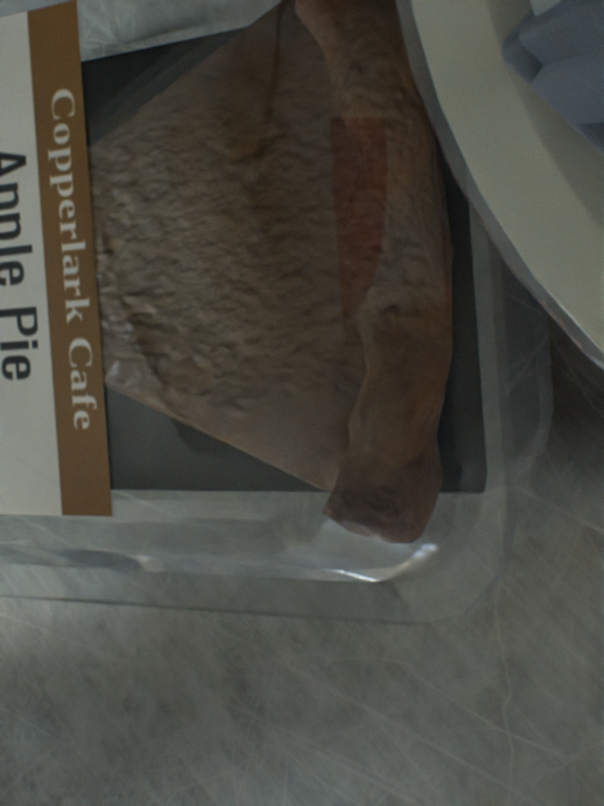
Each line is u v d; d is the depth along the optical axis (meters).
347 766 0.292
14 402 0.256
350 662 0.291
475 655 0.275
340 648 0.292
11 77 0.253
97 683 0.329
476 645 0.275
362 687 0.289
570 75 0.060
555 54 0.063
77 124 0.245
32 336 0.253
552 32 0.060
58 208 0.248
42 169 0.250
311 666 0.296
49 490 0.252
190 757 0.315
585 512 0.261
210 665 0.311
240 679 0.306
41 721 0.340
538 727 0.268
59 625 0.335
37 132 0.250
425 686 0.281
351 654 0.291
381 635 0.287
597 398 0.259
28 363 0.254
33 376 0.253
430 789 0.282
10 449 0.257
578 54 0.060
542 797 0.268
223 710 0.309
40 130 0.250
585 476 0.261
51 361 0.251
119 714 0.326
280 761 0.301
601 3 0.052
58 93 0.247
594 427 0.260
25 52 0.251
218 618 0.309
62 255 0.248
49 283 0.250
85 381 0.246
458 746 0.278
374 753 0.289
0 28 0.254
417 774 0.283
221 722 0.310
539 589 0.267
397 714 0.285
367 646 0.288
